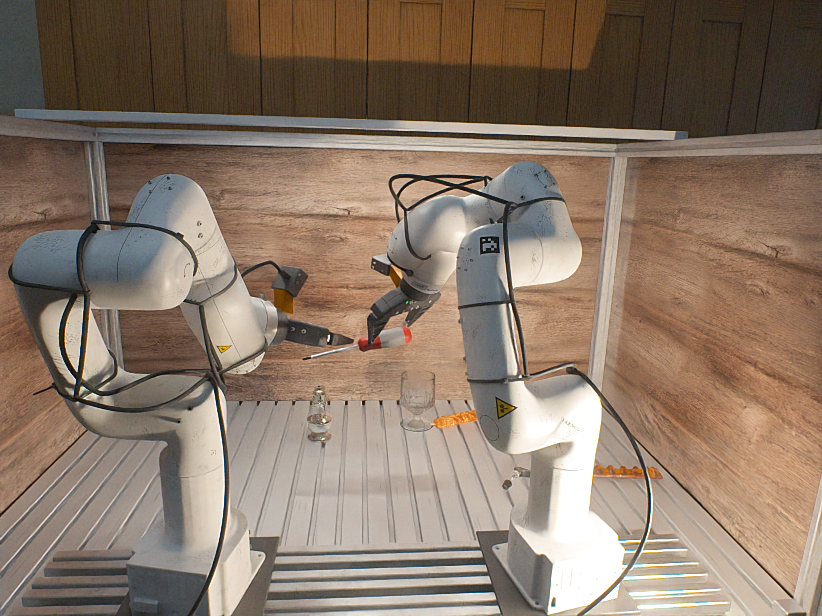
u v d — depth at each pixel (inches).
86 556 31.80
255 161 51.85
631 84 68.54
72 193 47.38
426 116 67.30
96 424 26.39
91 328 25.49
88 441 48.03
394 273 40.09
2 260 38.05
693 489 42.45
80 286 21.73
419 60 65.75
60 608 28.00
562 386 28.01
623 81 68.37
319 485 43.47
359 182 53.06
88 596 28.91
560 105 68.11
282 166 52.15
